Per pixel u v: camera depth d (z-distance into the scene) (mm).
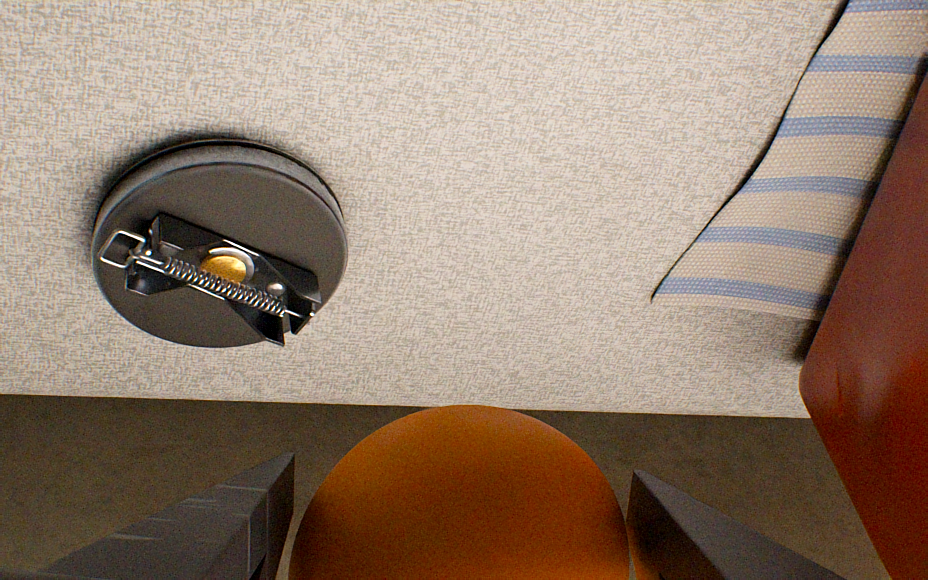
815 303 383
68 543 384
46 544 382
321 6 281
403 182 321
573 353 380
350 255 335
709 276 366
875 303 339
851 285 354
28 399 420
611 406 403
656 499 178
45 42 275
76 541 385
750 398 412
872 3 303
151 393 361
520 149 320
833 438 370
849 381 359
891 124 337
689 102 319
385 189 321
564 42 299
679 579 167
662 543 175
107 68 282
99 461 409
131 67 283
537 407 399
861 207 357
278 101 296
